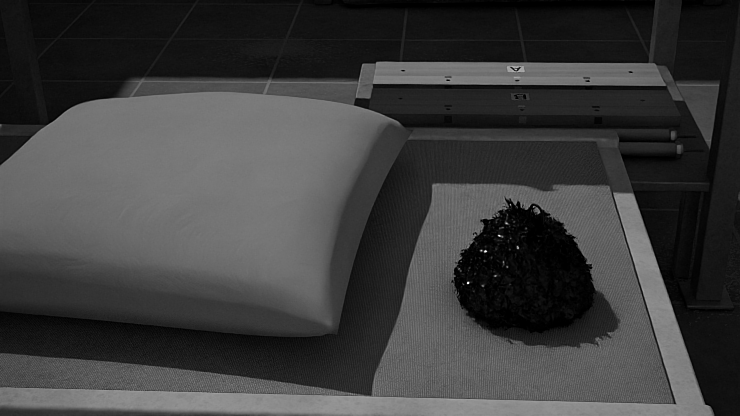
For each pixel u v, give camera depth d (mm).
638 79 1827
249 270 939
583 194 1240
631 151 1581
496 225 1006
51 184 1024
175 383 935
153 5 2989
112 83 2458
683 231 1627
